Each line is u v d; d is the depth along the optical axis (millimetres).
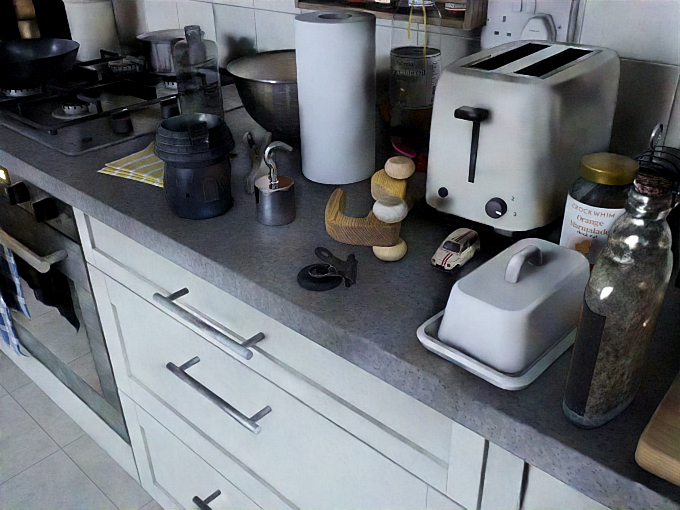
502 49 831
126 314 1109
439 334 593
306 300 670
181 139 784
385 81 1258
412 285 691
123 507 1545
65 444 1728
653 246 430
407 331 618
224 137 808
